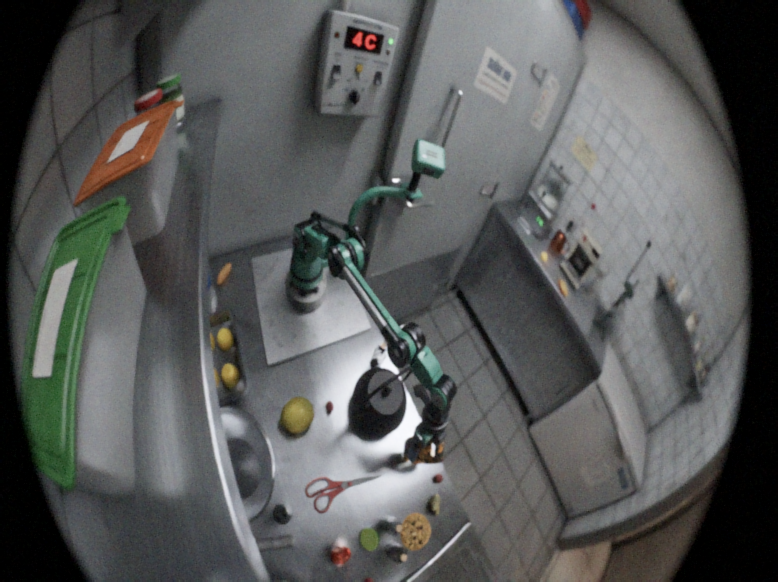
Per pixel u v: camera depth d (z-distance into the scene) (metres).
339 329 0.751
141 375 0.127
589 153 1.268
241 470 0.453
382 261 1.263
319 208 0.928
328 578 0.371
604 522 0.745
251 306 0.714
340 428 0.601
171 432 0.119
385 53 0.571
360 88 0.618
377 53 0.560
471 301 2.108
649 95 0.575
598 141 1.162
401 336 0.415
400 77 0.713
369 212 1.090
